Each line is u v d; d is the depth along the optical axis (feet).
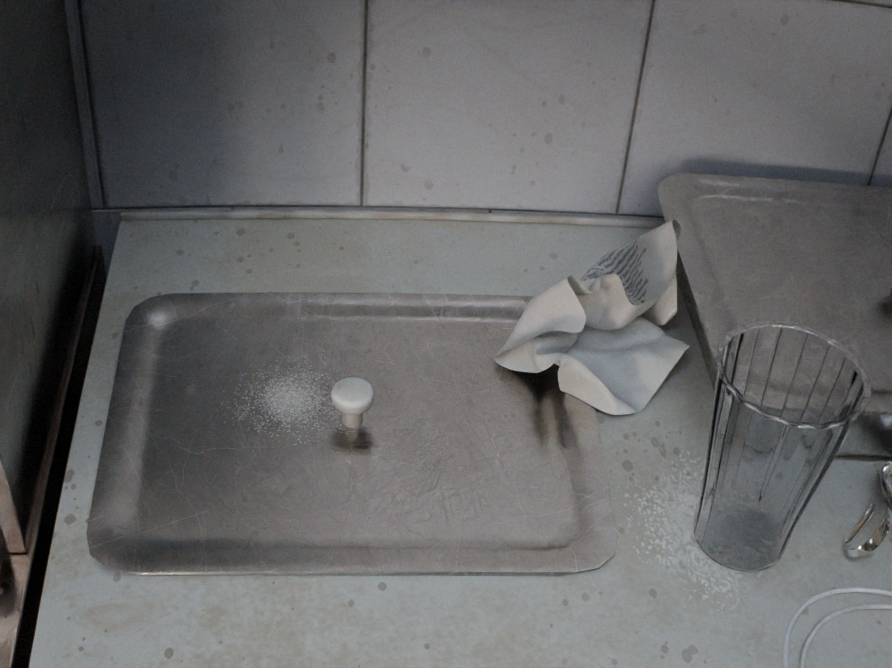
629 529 2.589
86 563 2.460
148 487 2.585
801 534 2.612
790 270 2.831
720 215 2.946
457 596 2.459
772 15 2.763
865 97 2.938
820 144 3.053
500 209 3.210
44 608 2.389
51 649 2.333
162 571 2.439
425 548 2.521
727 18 2.771
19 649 2.428
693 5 2.745
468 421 2.748
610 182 3.145
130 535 2.505
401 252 3.108
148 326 2.872
